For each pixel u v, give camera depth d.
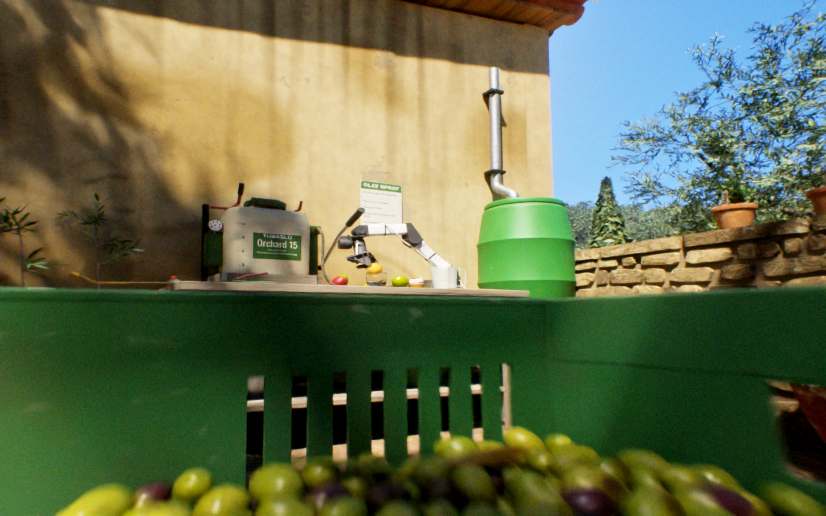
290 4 2.764
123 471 0.215
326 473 0.216
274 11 2.721
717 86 8.019
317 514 0.187
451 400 0.292
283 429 0.246
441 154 3.114
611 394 0.286
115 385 0.217
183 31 2.509
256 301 0.245
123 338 0.220
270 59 2.688
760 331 0.227
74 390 0.210
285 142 2.685
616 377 0.284
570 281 2.779
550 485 0.227
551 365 0.322
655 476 0.232
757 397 0.228
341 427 2.492
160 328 0.226
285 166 2.674
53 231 2.193
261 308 0.247
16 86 2.197
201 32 2.546
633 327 0.276
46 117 2.226
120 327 0.219
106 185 2.297
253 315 0.245
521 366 0.314
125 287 2.294
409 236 2.525
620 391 0.281
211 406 0.233
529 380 0.315
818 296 0.212
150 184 2.377
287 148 2.687
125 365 0.219
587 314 0.300
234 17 2.625
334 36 2.863
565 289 2.762
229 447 0.235
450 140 3.152
